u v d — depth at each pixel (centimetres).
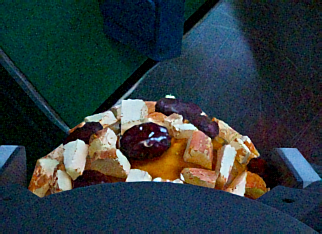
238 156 20.4
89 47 44.5
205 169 19.2
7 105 135.1
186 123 21.4
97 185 8.1
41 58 42.7
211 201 7.7
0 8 39.7
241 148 20.4
